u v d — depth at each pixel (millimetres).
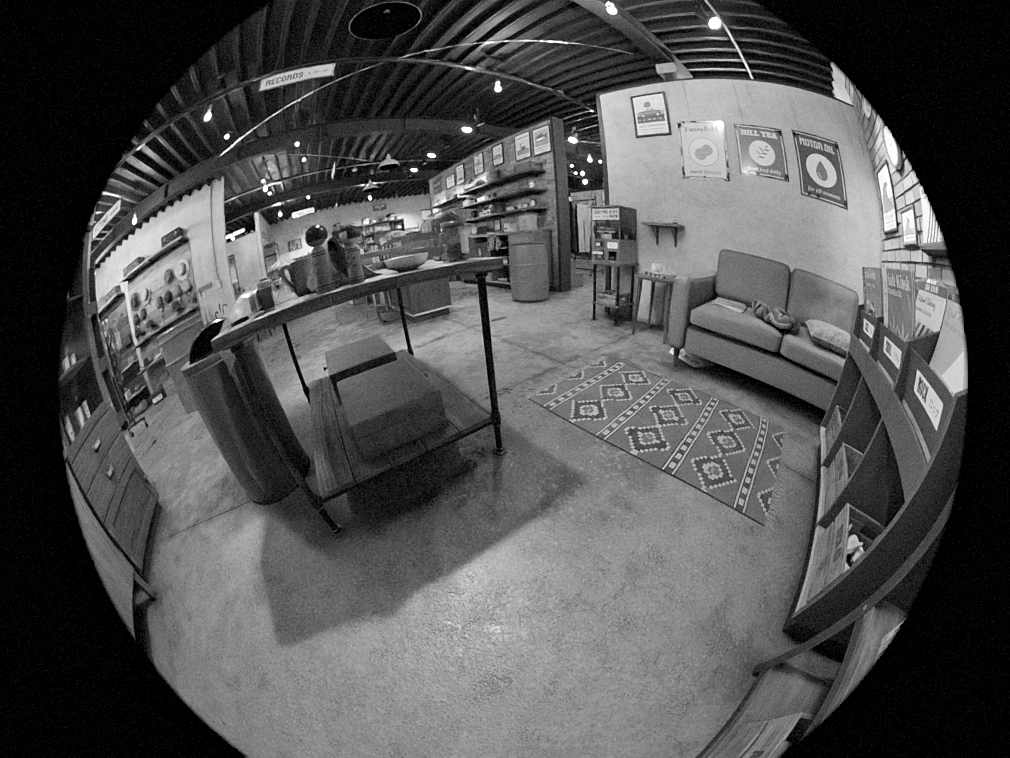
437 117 2759
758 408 1193
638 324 2478
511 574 671
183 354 1361
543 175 3274
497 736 266
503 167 3747
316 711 218
